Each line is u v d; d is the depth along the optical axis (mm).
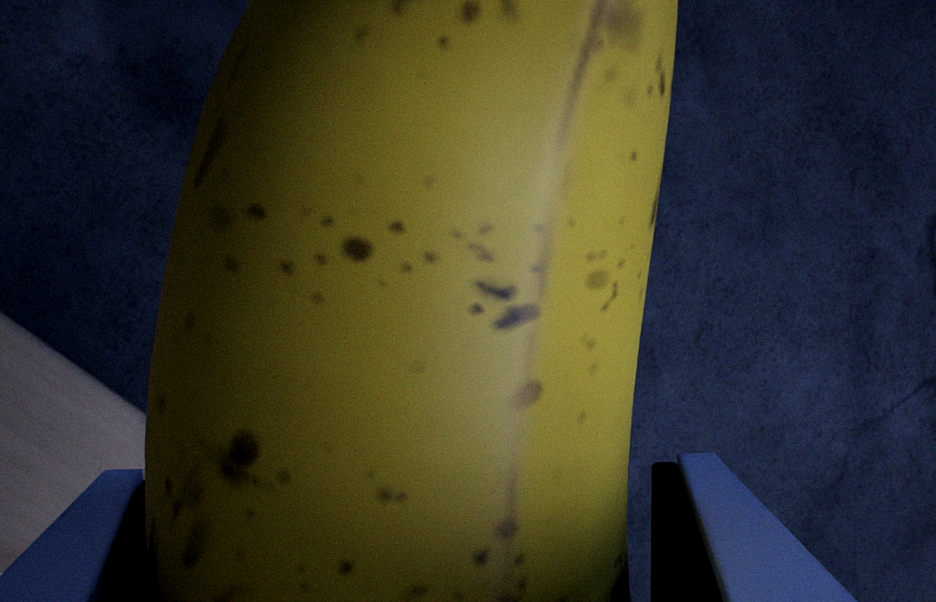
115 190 1242
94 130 1225
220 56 1267
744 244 1585
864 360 1702
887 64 1640
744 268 1591
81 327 1249
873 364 1710
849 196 1647
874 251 1680
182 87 1255
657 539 147
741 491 141
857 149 1640
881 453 1742
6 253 1208
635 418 1554
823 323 1661
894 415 1741
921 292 1728
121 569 130
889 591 1789
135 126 1241
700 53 1513
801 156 1603
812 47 1584
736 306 1595
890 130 1659
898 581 1794
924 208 1706
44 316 1232
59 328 1240
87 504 139
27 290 1221
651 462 1575
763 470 1655
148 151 1250
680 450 1591
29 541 335
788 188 1601
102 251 1246
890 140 1662
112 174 1239
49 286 1229
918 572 1809
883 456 1744
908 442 1761
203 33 1256
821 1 1579
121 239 1252
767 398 1639
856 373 1699
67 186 1222
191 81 1258
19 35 1183
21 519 333
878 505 1754
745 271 1592
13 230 1207
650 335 1545
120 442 341
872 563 1766
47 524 336
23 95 1192
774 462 1661
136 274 1264
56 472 335
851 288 1672
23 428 330
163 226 1268
